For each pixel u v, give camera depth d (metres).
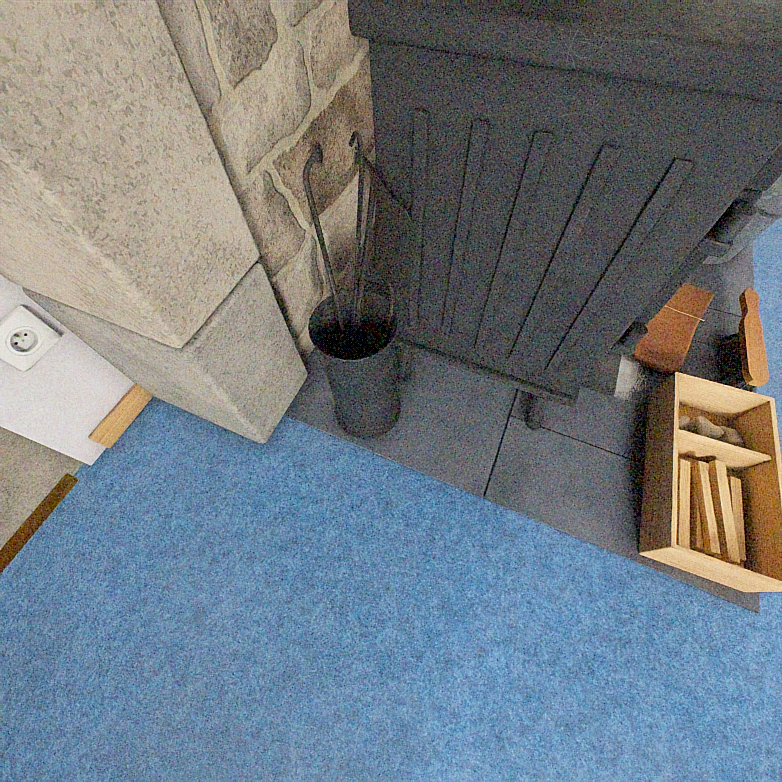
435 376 0.912
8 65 0.274
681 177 0.359
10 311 0.602
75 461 0.838
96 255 0.380
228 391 0.647
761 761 0.574
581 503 0.759
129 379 0.846
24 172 0.306
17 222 0.386
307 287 0.830
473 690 0.625
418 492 0.784
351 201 0.881
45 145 0.309
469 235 0.514
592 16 0.305
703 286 1.025
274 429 0.862
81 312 0.576
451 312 0.647
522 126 0.383
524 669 0.636
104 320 0.566
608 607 0.676
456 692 0.624
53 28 0.290
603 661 0.639
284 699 0.626
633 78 0.309
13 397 0.647
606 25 0.296
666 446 0.732
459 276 0.574
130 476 0.818
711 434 0.770
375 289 1.053
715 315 0.977
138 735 0.609
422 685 0.630
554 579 0.700
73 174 0.334
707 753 0.580
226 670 0.647
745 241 0.985
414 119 0.416
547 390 0.716
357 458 0.823
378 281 1.067
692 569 0.676
